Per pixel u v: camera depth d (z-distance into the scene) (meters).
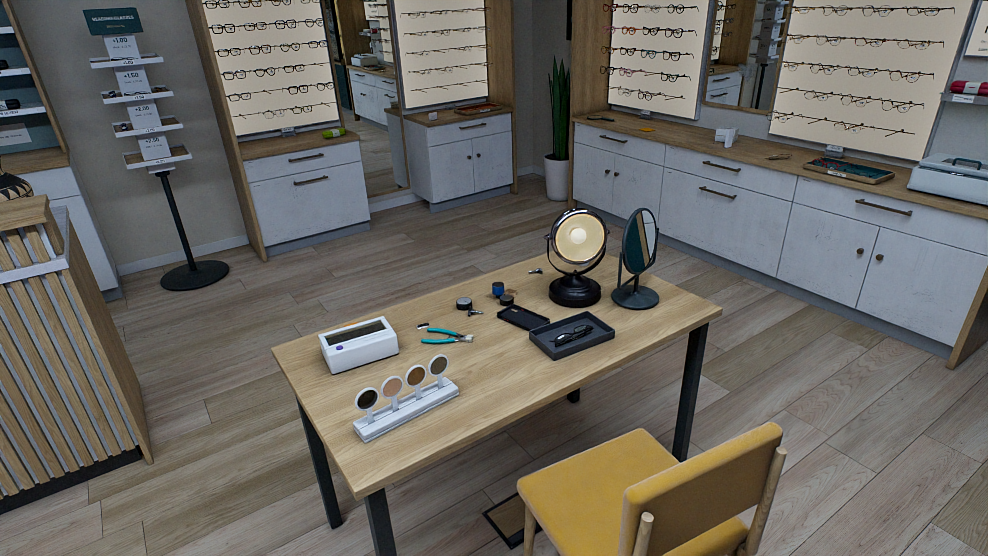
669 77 3.632
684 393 1.879
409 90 4.431
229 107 3.762
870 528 1.877
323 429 1.317
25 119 3.236
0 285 1.768
